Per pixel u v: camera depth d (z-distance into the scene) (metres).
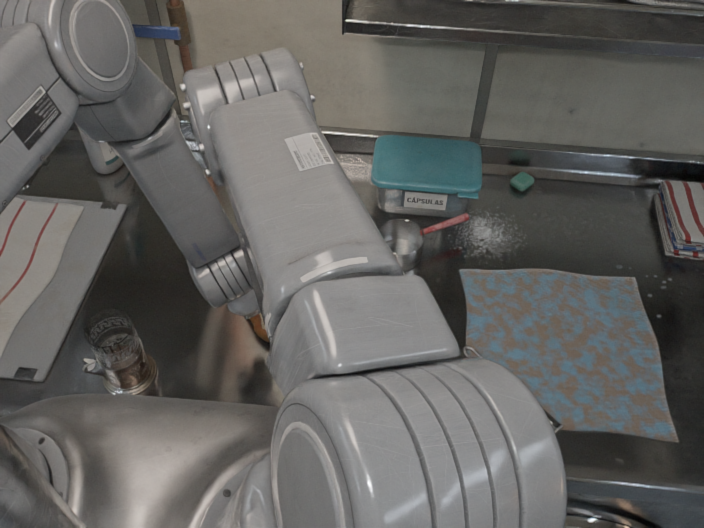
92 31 0.512
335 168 0.430
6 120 0.453
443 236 1.209
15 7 0.498
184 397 0.989
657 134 1.253
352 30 0.826
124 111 0.571
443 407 0.297
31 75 0.472
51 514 0.274
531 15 0.829
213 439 0.511
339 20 1.149
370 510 0.260
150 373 1.005
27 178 0.472
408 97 1.252
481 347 1.051
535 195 1.282
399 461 0.271
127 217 1.231
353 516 0.264
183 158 0.639
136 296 1.111
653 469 0.924
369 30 0.823
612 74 1.169
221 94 0.500
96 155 1.266
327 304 0.335
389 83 1.233
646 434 0.957
